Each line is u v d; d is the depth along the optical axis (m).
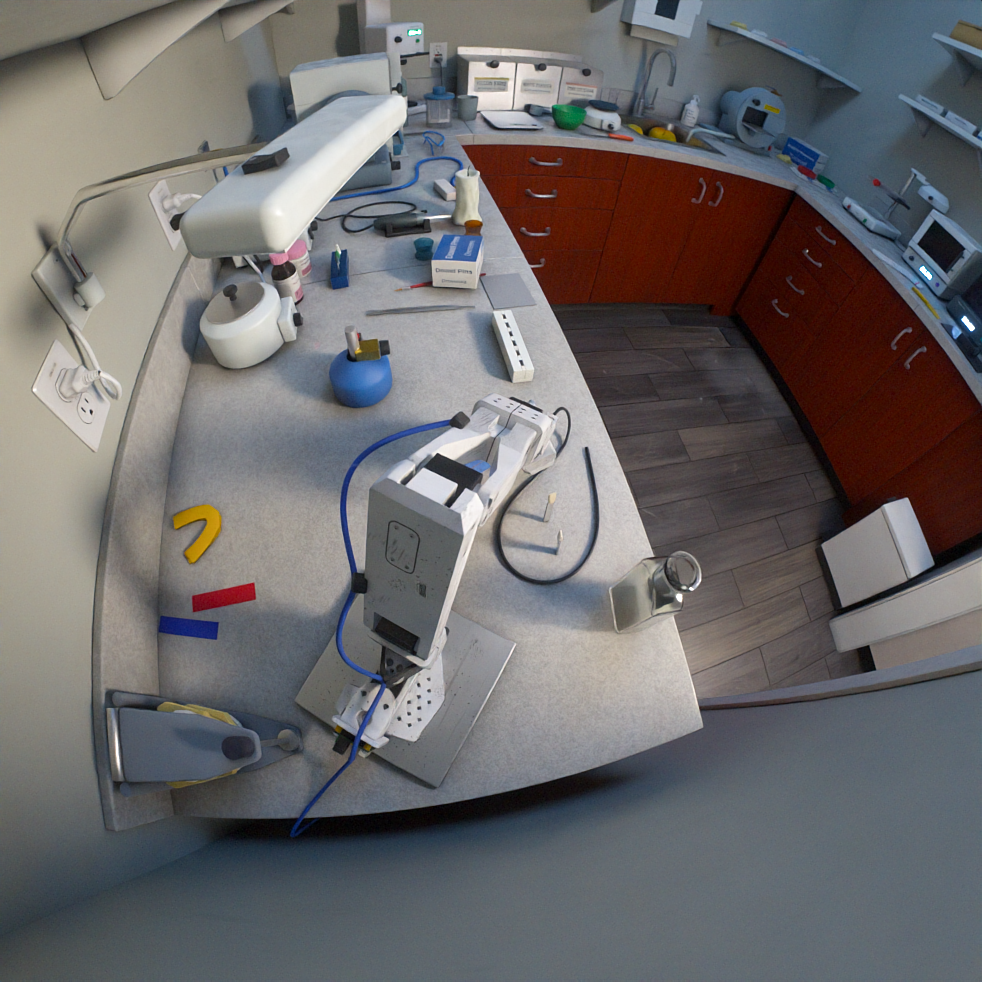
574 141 1.117
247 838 0.404
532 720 0.396
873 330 1.171
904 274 1.000
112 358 0.389
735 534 1.488
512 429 0.302
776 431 1.730
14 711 0.183
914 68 0.727
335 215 0.784
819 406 1.561
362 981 0.132
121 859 0.224
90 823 0.212
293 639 0.418
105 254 0.352
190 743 0.267
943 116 0.681
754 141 1.323
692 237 1.555
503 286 0.672
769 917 0.115
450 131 1.070
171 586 0.430
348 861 0.332
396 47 0.899
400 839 0.399
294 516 0.479
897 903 0.078
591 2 0.957
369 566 0.249
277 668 0.403
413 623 0.265
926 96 0.752
